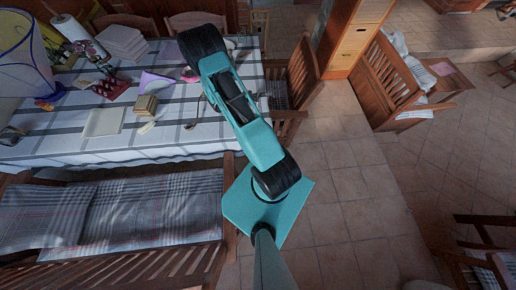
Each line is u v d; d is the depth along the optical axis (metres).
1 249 0.701
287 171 0.402
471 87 1.856
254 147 0.373
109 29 0.984
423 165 1.887
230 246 0.736
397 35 1.591
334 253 1.253
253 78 1.019
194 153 0.971
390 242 1.292
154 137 0.818
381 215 1.380
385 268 1.216
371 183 1.502
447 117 2.205
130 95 0.941
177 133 0.831
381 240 1.297
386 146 1.991
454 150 1.982
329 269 1.207
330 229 1.326
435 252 1.266
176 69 1.044
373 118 1.869
